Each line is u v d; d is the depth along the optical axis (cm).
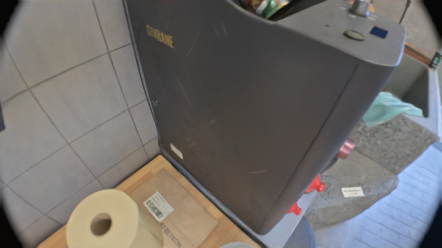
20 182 35.4
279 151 27.2
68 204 48.5
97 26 33.6
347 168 107.5
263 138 28.1
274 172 30.6
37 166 37.3
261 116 26.0
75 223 32.3
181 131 47.4
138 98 49.5
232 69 25.1
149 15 31.1
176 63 33.2
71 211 50.4
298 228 79.7
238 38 22.0
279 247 48.2
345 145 28.3
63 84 34.2
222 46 24.2
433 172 160.2
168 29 29.7
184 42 28.8
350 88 16.6
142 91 49.3
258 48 20.9
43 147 36.6
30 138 33.7
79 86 36.7
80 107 39.0
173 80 37.0
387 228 128.3
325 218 110.3
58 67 32.1
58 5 27.2
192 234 50.1
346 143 28.4
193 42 27.5
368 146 108.9
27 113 31.4
